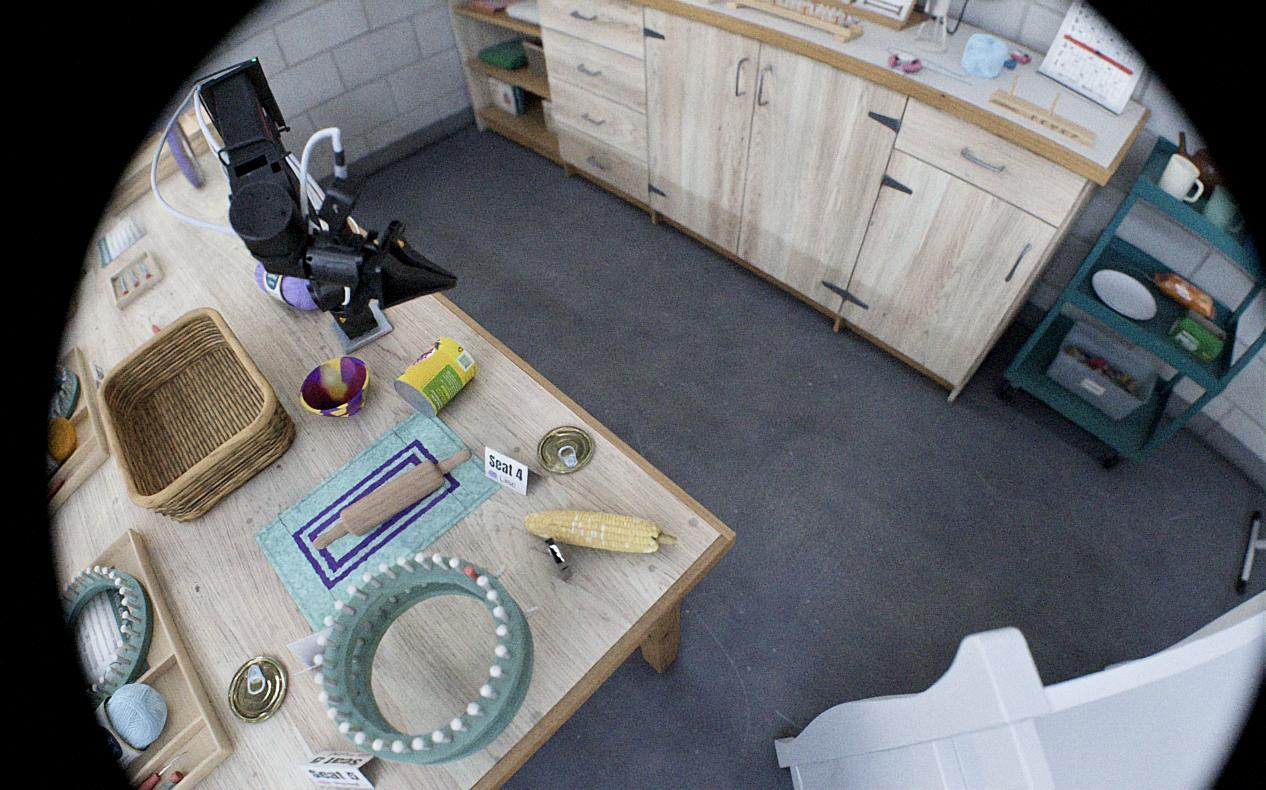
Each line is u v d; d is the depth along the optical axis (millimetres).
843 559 1501
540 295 2042
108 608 646
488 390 847
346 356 887
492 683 524
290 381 860
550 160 2541
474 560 702
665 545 714
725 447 1691
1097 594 1441
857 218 1566
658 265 2131
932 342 1664
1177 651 377
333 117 2209
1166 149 1235
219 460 689
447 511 736
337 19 1940
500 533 722
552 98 2134
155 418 818
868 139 1379
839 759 813
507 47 2364
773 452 1682
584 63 1883
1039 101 1162
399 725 597
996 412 1769
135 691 535
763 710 1300
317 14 1863
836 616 1419
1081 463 1667
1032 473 1647
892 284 1631
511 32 2470
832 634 1395
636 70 1749
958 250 1409
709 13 1397
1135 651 1353
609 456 785
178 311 960
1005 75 1233
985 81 1200
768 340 1925
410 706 608
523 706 611
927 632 1396
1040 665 1344
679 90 1690
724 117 1647
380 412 825
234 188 505
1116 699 524
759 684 1331
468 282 2082
